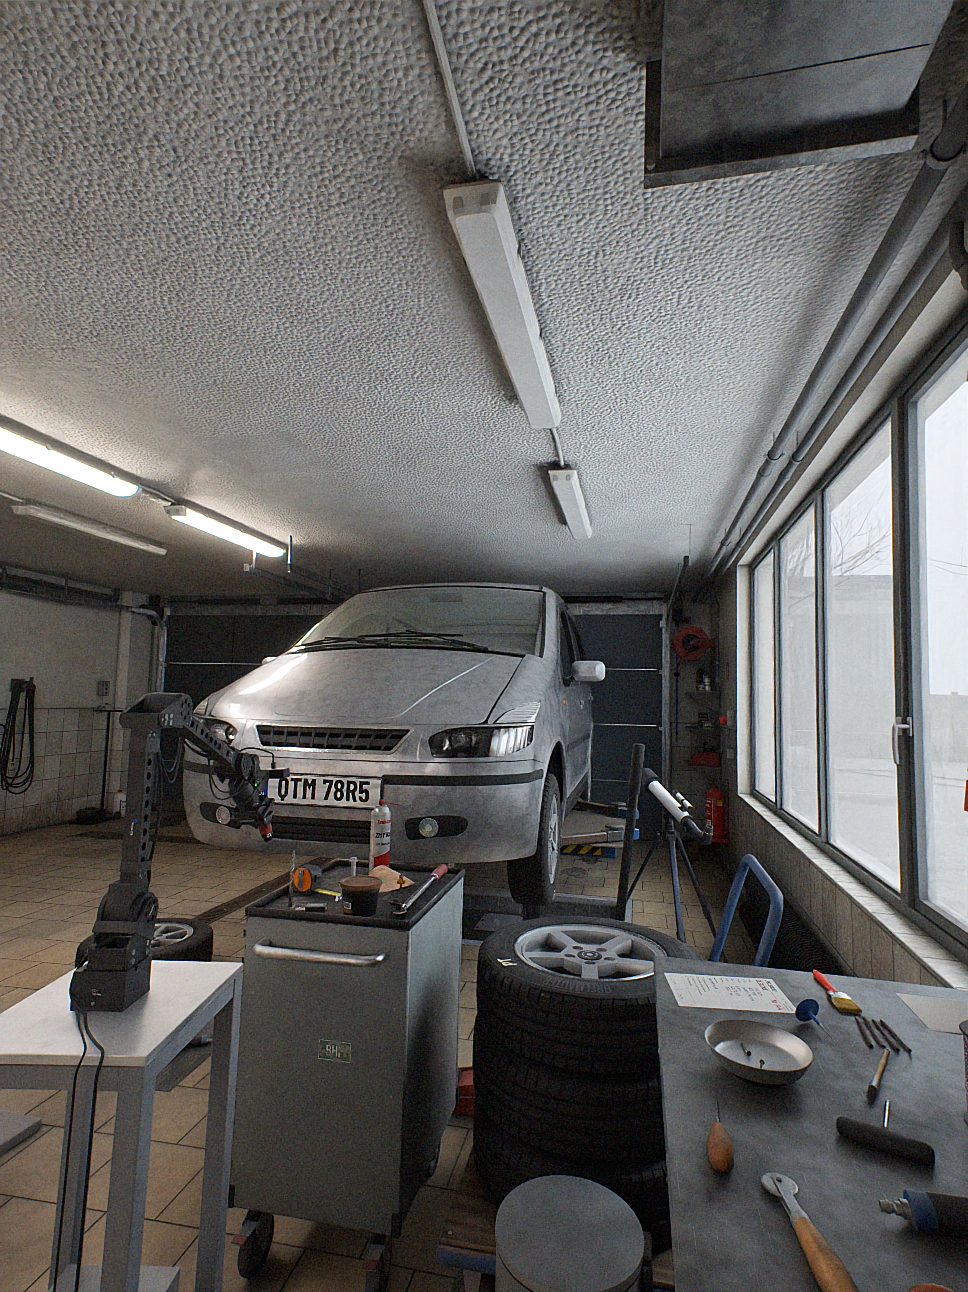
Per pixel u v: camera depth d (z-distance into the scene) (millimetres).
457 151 1519
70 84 1397
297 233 1796
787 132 1214
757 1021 1193
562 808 3650
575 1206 1381
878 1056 1092
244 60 1327
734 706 5429
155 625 8408
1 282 2066
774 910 1574
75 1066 1097
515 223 1736
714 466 3445
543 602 4158
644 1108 1579
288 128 1474
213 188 1652
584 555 5591
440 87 1367
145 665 8392
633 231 1756
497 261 1726
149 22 1265
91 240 1858
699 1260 688
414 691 2933
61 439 3317
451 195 1558
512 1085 1645
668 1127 892
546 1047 1598
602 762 7229
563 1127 1582
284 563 6246
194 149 1540
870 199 1642
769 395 2654
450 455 3370
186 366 2536
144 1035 1156
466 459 3420
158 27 1273
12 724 6715
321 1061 1705
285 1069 1722
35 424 3142
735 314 2114
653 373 2493
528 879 3022
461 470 3585
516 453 3321
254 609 8273
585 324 2182
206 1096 2462
